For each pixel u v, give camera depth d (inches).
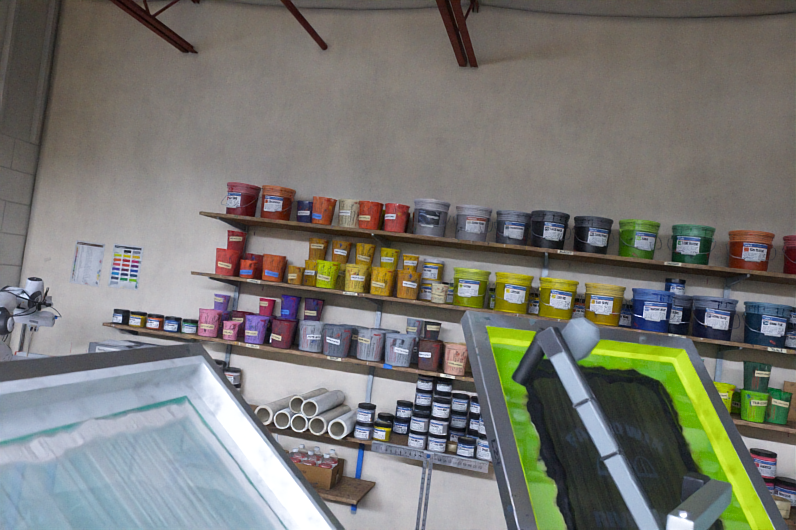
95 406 30.35
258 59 163.82
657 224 129.68
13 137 167.18
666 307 124.75
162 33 156.99
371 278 138.44
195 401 37.72
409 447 133.05
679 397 58.53
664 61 142.64
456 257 149.46
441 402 132.76
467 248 145.39
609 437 31.10
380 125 155.66
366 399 151.06
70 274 171.13
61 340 170.31
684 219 139.46
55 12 174.72
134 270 167.11
